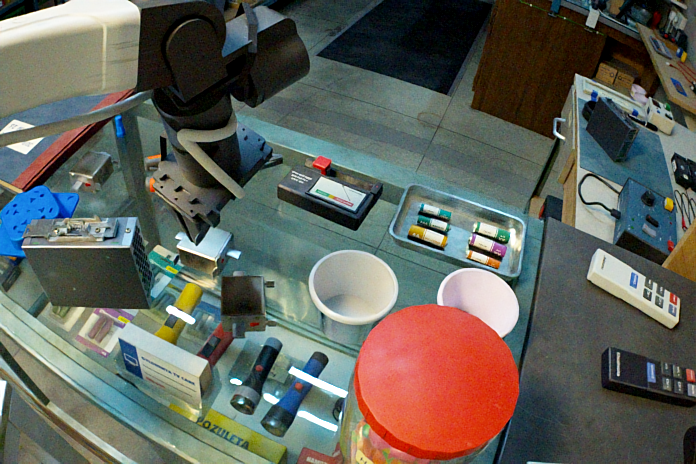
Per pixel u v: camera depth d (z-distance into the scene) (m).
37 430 0.460
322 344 1.058
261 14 0.349
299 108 2.404
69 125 0.281
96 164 0.596
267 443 0.743
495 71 2.399
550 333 0.529
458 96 2.676
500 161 2.299
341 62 2.785
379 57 2.886
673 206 0.835
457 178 2.166
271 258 1.747
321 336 1.065
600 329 0.538
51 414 0.902
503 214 0.623
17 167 0.590
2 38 0.196
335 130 2.305
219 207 0.421
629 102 1.252
